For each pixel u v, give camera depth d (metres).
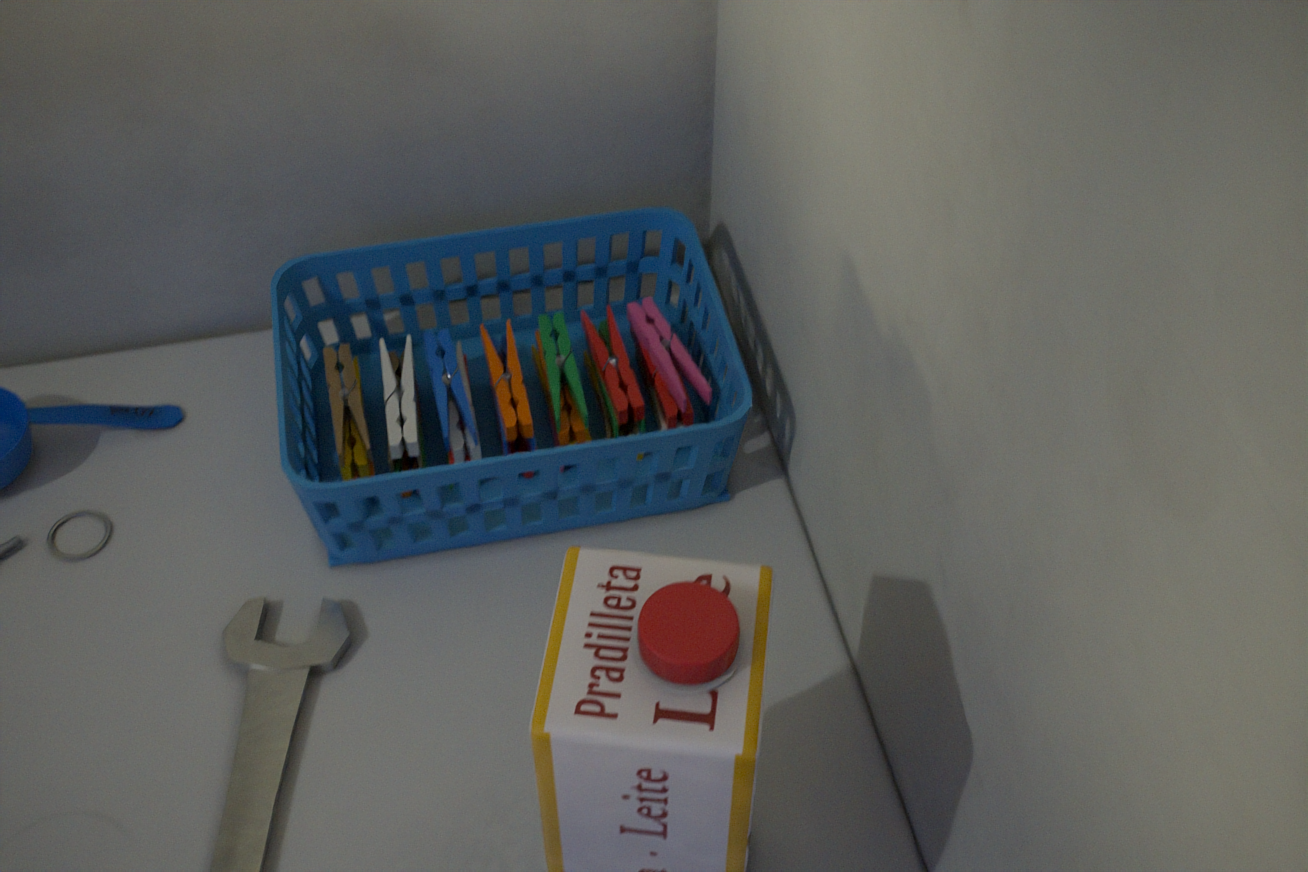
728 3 0.715
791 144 0.641
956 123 0.448
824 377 0.648
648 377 0.759
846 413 0.622
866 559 0.627
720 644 0.443
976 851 0.541
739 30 0.702
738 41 0.707
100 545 0.718
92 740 0.649
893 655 0.609
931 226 0.484
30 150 0.719
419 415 0.758
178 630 0.687
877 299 0.554
